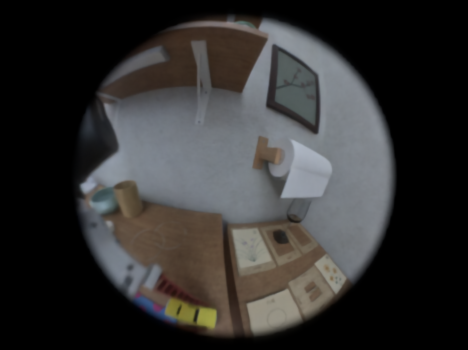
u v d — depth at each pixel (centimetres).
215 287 7.8
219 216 26.5
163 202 25.8
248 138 23.2
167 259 10.0
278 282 10.6
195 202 27.5
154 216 18.4
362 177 10.7
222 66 9.2
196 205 28.0
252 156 25.2
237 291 9.2
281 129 23.4
